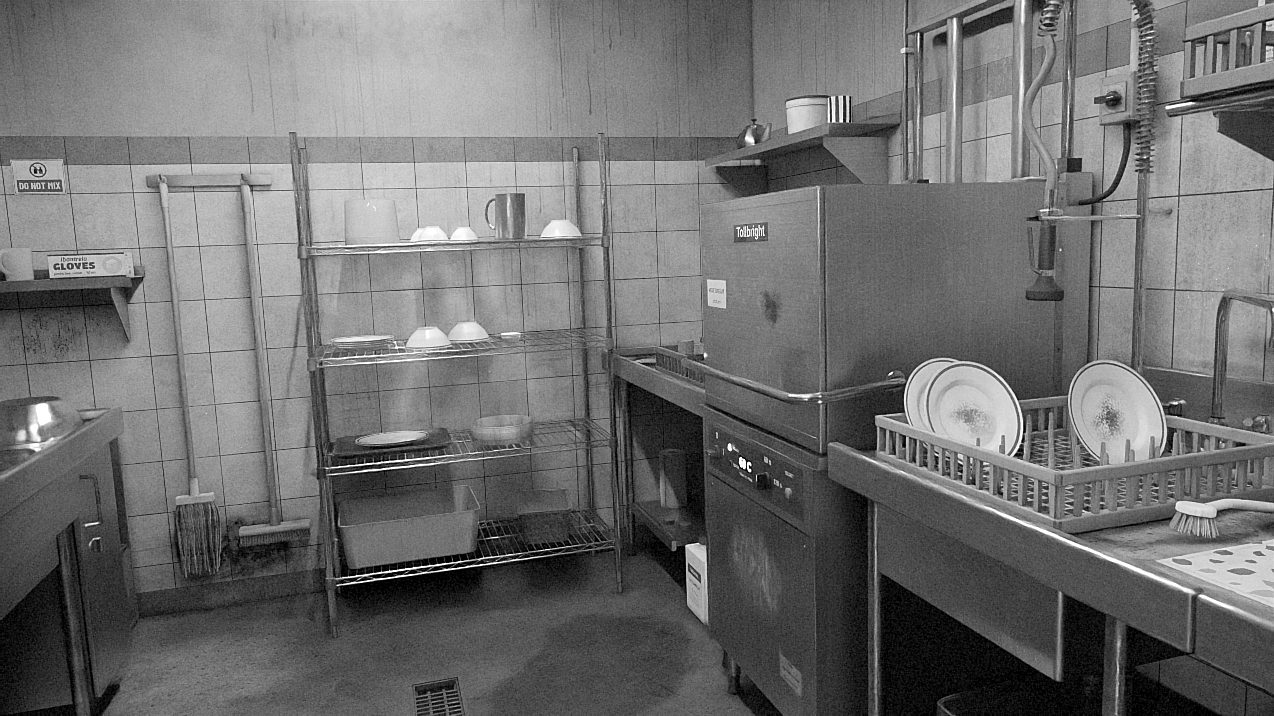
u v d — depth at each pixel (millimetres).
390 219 3350
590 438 3648
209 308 3196
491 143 3431
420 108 3338
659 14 3574
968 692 1746
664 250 3692
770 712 2427
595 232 3594
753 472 2156
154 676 2776
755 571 2199
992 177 2342
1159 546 1246
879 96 2825
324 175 3263
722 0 3647
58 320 3057
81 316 3077
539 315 3563
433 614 3174
